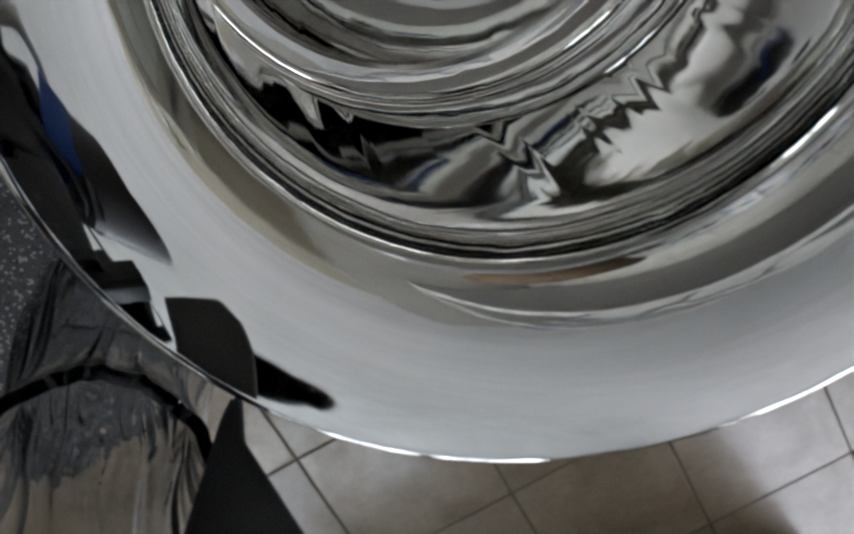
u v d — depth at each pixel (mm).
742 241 180
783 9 206
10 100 147
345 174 191
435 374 172
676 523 1736
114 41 150
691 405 178
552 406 176
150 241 158
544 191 205
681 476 1701
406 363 171
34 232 430
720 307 177
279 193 170
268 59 272
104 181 153
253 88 195
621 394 177
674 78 223
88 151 152
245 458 169
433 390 173
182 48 162
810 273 175
